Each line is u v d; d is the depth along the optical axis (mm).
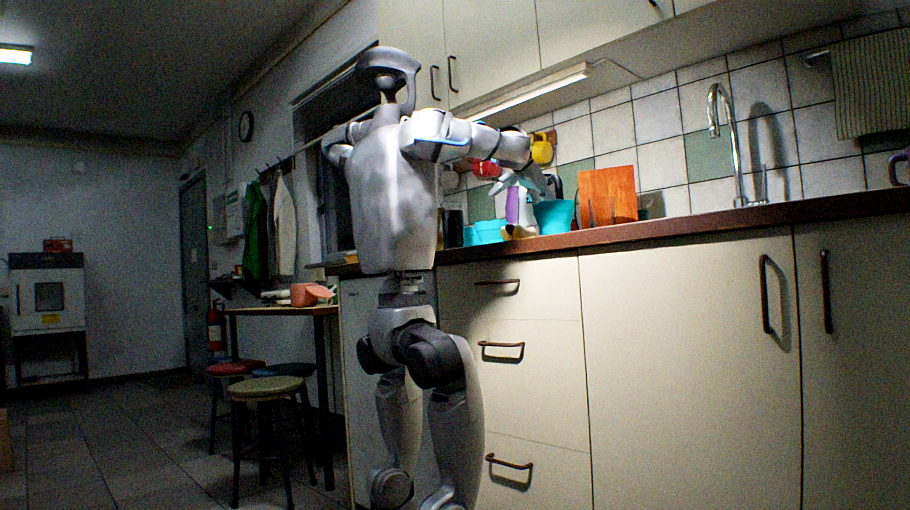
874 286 637
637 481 912
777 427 735
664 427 873
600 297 962
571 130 1659
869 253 640
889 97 962
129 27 2909
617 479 943
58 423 2999
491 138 901
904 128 945
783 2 1007
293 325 3230
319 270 2896
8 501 1653
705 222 792
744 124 1265
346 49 2684
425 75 1720
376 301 1526
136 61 3370
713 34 1173
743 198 1166
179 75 3701
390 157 887
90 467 2148
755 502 757
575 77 1355
